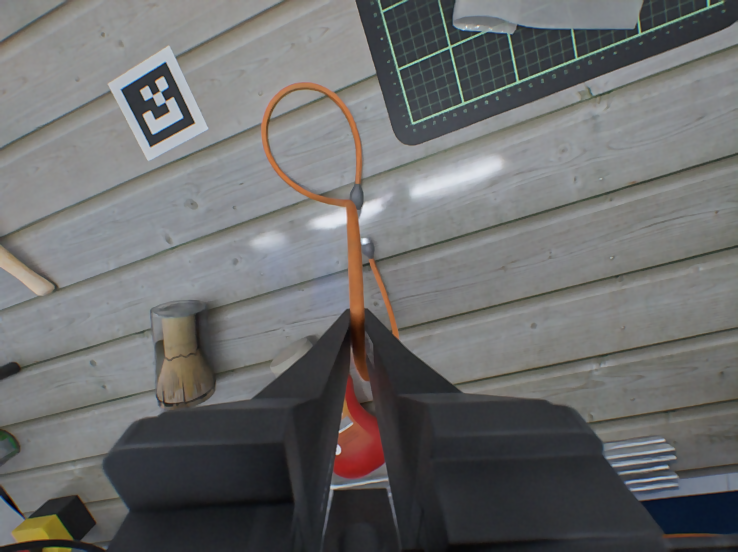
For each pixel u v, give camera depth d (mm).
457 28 260
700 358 310
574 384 335
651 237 286
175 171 330
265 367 383
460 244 311
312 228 327
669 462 323
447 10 257
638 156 270
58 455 479
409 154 294
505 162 285
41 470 494
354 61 279
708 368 311
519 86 265
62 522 471
